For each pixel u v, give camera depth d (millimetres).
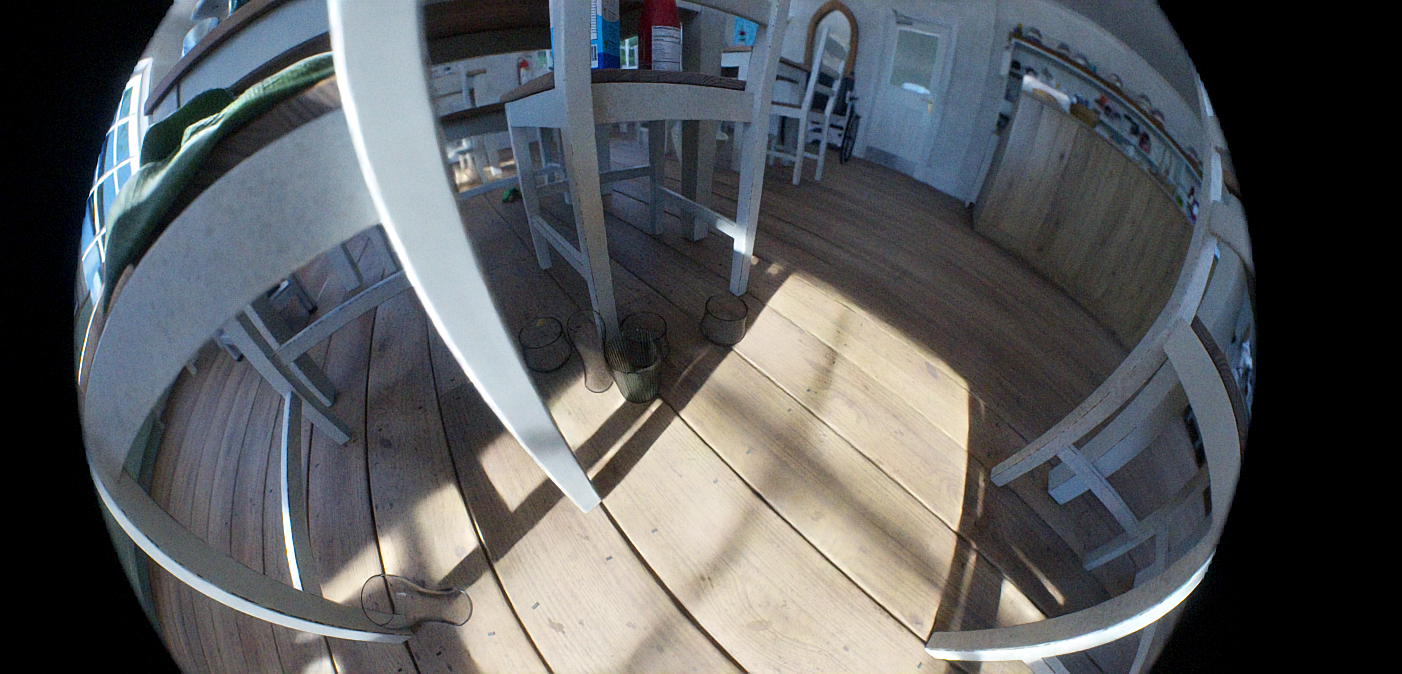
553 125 332
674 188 1317
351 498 288
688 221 852
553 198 1233
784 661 200
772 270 782
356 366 490
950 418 423
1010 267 1039
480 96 1362
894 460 378
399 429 397
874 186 1823
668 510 347
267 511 198
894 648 180
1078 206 685
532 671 186
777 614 244
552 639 219
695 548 311
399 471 343
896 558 268
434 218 100
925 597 217
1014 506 265
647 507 350
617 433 430
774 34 320
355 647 128
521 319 617
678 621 246
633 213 1066
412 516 297
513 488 355
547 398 472
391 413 418
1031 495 266
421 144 81
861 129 2933
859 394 478
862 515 323
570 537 315
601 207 377
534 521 325
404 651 157
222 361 412
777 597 260
